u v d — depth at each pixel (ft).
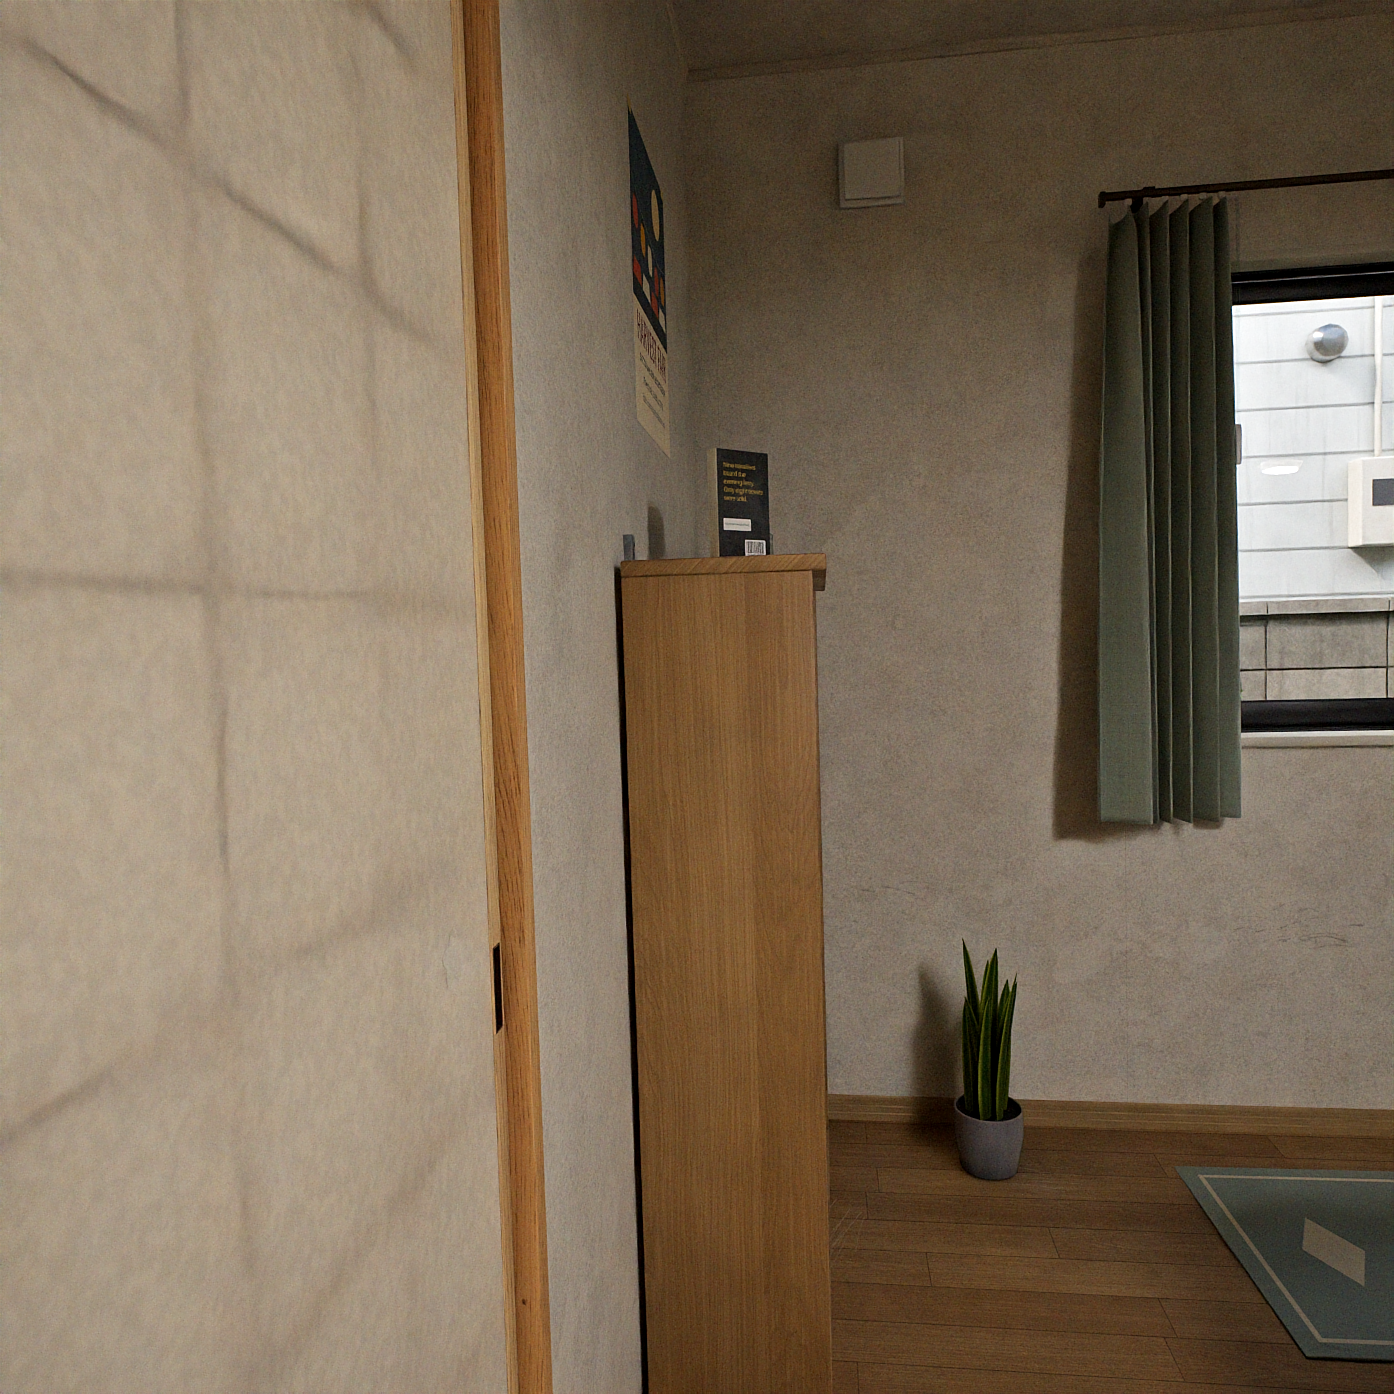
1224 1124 7.709
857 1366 5.373
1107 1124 7.818
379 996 2.317
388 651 2.409
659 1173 4.827
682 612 4.665
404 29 2.592
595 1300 4.035
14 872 1.286
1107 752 7.323
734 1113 4.764
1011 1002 7.086
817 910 4.662
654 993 4.781
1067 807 7.744
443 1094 2.684
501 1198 3.114
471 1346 2.845
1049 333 7.572
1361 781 7.469
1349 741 7.403
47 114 1.372
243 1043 1.777
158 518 1.582
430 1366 2.556
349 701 2.205
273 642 1.905
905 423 7.739
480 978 2.989
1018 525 7.676
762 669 4.633
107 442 1.473
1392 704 7.758
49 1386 1.323
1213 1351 5.404
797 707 4.622
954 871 7.878
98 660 1.444
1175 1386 5.166
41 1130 1.320
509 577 3.107
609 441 4.701
